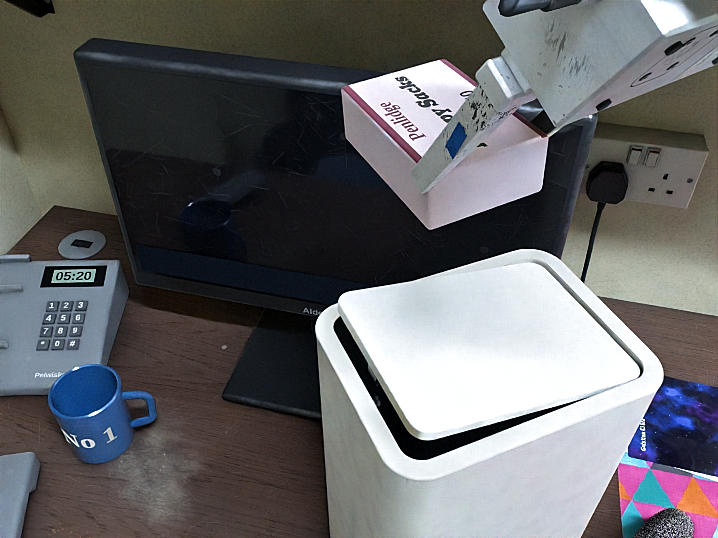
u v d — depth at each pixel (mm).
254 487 825
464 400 463
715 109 856
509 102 279
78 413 871
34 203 1256
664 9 224
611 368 511
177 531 782
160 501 810
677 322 1038
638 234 997
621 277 1052
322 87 683
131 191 834
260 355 962
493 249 758
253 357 960
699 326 1032
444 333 513
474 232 750
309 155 737
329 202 772
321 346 531
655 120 883
